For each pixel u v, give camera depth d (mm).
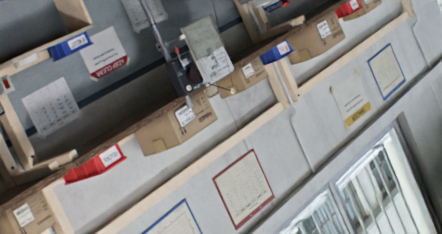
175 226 3321
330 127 4313
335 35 4089
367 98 4648
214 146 3608
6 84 2222
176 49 3036
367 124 4592
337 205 4367
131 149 3239
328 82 4392
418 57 5227
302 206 4068
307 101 4209
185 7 3666
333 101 4388
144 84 3371
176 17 3607
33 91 2944
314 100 4258
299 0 4359
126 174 3191
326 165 4149
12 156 2816
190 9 3688
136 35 3398
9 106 2779
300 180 4018
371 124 4559
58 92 3026
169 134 3108
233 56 3789
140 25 3426
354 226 4388
